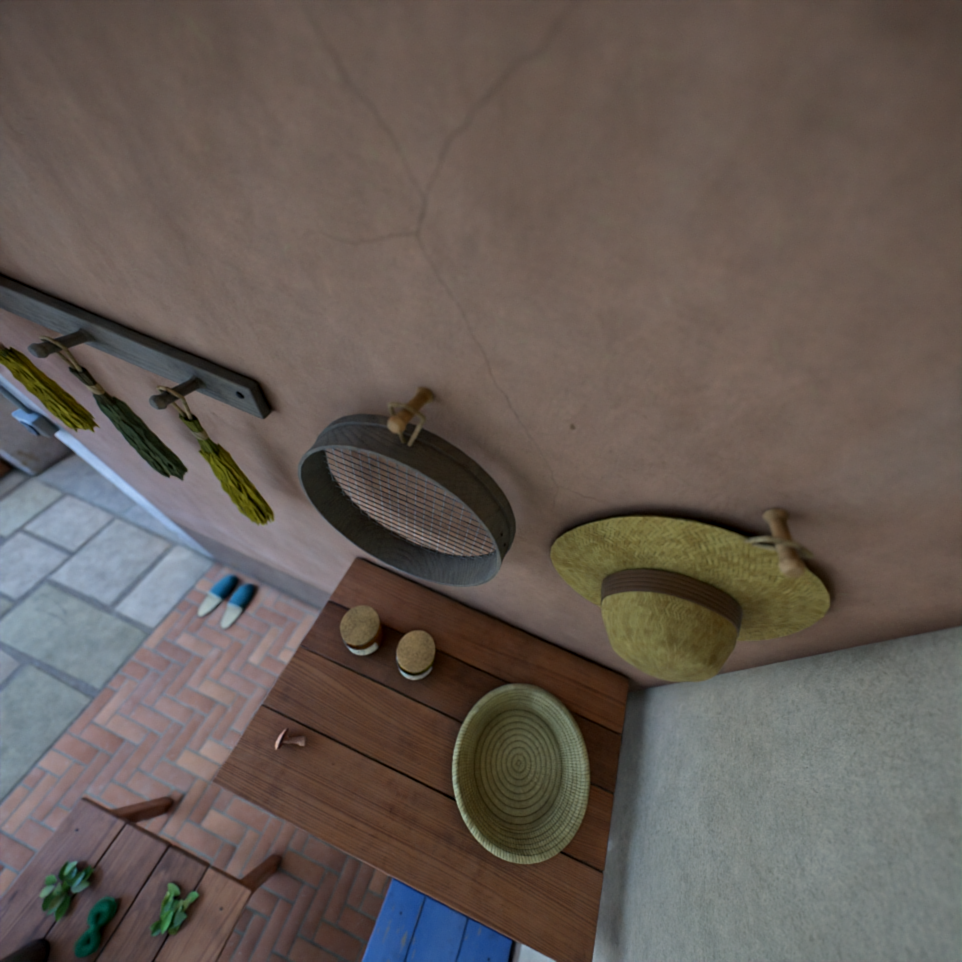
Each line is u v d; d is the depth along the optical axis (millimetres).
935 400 277
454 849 775
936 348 254
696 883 647
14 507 2100
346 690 898
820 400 307
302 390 564
